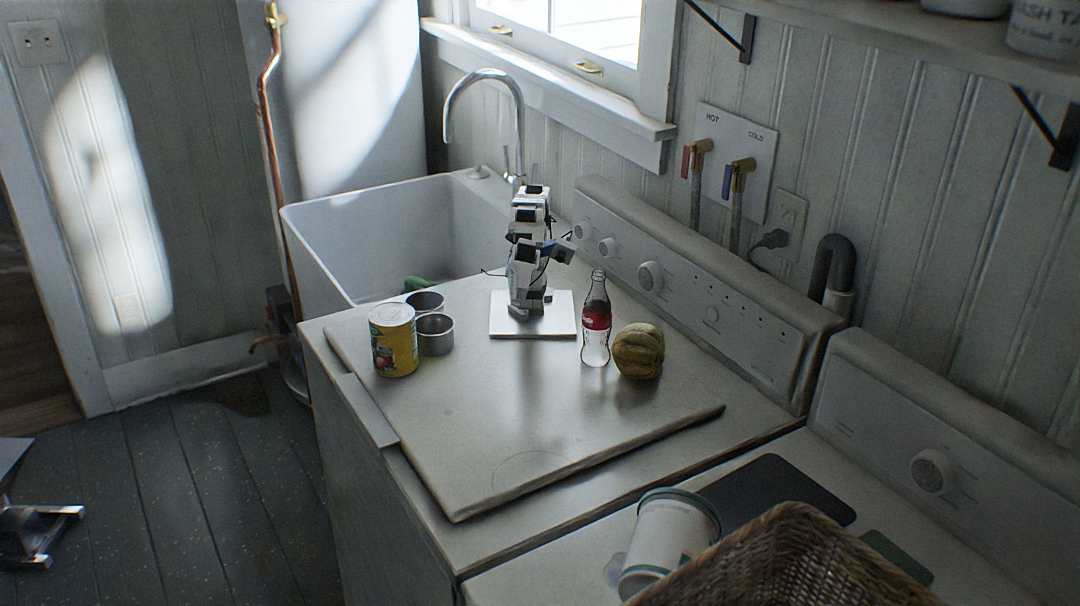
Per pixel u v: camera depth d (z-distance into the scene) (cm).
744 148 142.4
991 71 77.1
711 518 101.4
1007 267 107.5
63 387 286.5
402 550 127.2
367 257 225.7
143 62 234.9
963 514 108.4
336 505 168.5
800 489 117.9
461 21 226.6
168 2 231.4
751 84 138.2
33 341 310.7
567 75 186.3
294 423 271.3
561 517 113.1
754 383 138.7
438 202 230.4
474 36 216.9
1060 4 73.5
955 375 118.5
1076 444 105.6
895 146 117.3
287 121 218.6
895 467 116.4
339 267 222.5
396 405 130.0
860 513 114.4
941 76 108.5
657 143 161.7
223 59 245.6
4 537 212.4
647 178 170.2
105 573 217.5
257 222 273.9
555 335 146.6
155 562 220.9
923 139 113.2
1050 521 97.8
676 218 165.3
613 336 147.7
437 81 249.2
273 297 253.0
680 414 128.9
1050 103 97.5
